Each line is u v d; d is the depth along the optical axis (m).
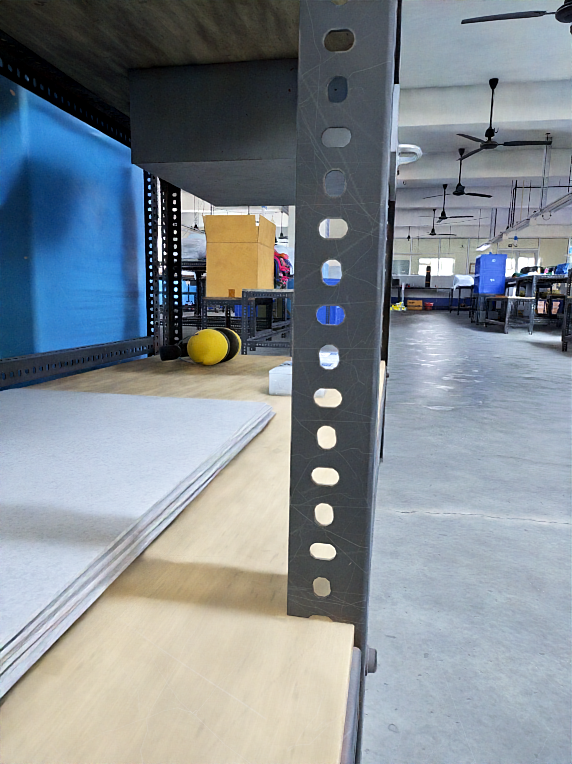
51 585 0.239
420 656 0.618
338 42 0.756
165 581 0.292
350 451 0.244
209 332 1.153
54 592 0.234
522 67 5.961
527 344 5.029
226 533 0.352
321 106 0.224
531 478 1.244
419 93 6.606
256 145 0.834
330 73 0.221
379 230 0.227
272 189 1.070
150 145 0.867
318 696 0.210
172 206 1.391
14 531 0.292
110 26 0.724
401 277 19.110
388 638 0.650
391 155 0.818
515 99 6.405
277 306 7.056
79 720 0.196
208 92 0.836
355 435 0.243
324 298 0.236
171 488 0.361
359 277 0.232
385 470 1.281
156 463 0.414
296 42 0.759
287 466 0.493
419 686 0.570
